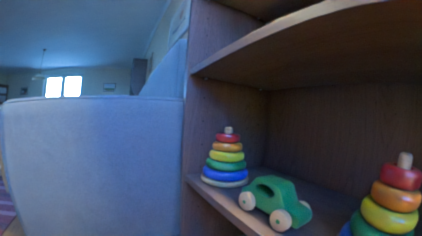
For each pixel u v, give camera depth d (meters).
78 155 0.447
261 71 0.330
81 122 0.437
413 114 0.142
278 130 0.499
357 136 0.274
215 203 0.305
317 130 0.375
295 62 0.246
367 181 0.247
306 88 0.394
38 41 2.297
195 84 0.424
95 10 1.903
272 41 0.188
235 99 0.478
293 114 0.443
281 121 0.486
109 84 5.376
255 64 0.292
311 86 0.378
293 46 0.189
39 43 2.402
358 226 0.110
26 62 3.149
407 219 0.062
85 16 2.001
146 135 0.524
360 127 0.266
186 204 0.468
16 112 0.334
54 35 2.313
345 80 0.265
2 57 2.175
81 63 4.447
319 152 0.370
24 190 0.369
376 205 0.101
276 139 0.507
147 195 0.554
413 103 0.139
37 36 2.080
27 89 4.027
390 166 0.096
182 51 0.630
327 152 0.349
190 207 0.475
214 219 0.518
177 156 0.575
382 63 0.135
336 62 0.198
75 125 0.431
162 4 2.036
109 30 2.709
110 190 0.501
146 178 0.543
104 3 1.770
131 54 4.243
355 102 0.271
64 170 0.432
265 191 0.257
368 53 0.131
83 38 2.823
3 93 3.350
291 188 0.225
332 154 0.336
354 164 0.281
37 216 0.393
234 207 0.276
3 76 3.212
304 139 0.413
